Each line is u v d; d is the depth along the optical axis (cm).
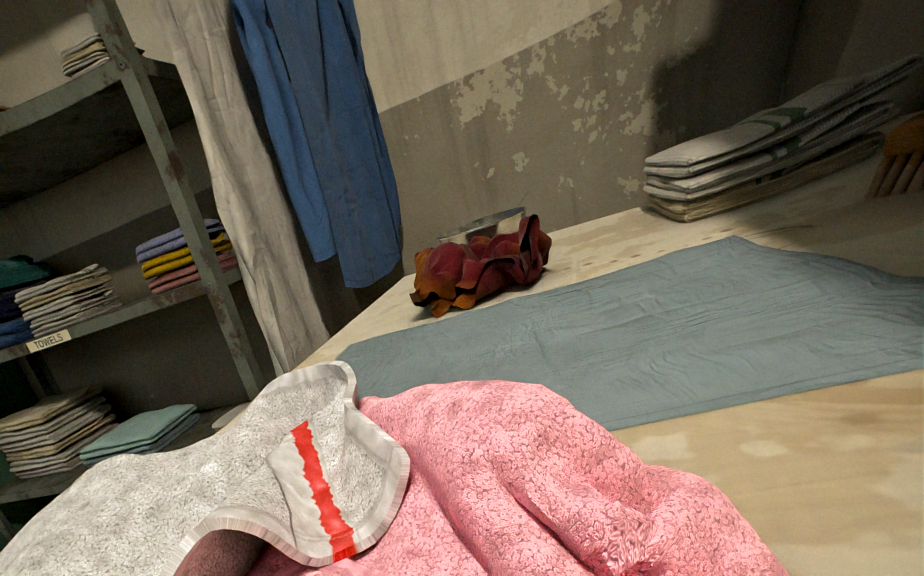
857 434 21.0
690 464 22.5
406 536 20.1
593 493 16.2
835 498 18.4
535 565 15.7
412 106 128.1
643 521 14.9
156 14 90.0
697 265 47.1
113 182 159.9
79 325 133.5
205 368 179.9
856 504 17.9
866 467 19.3
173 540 27.3
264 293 105.9
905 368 23.8
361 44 125.6
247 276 105.9
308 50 97.8
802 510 18.3
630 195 123.0
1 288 156.0
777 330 30.8
